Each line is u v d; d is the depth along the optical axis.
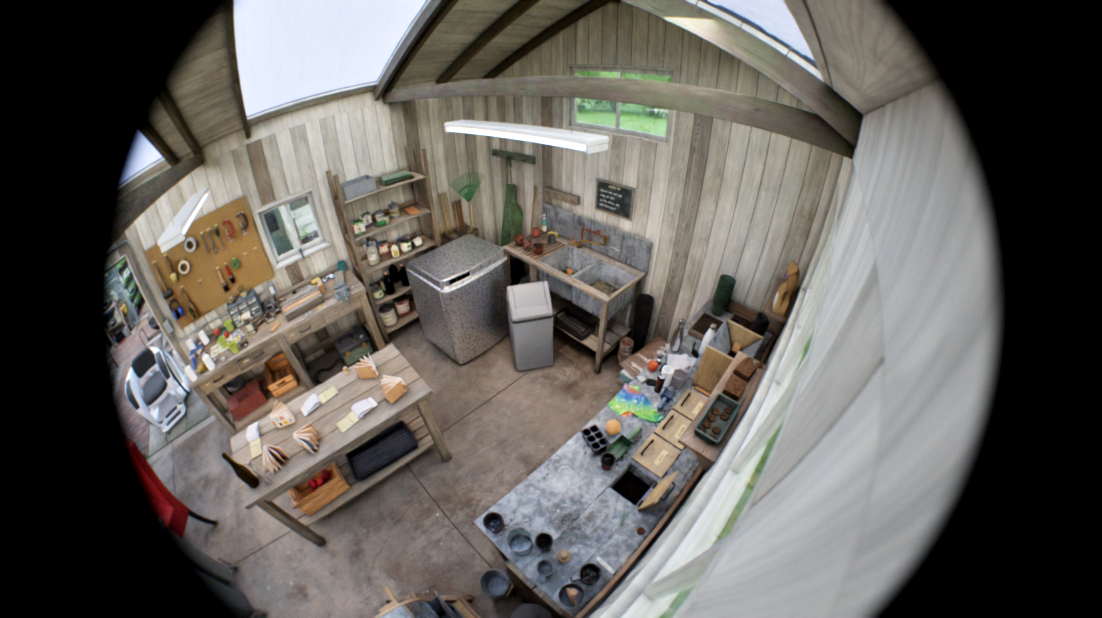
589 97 1.292
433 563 1.776
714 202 2.285
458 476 2.331
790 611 0.061
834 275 0.423
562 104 2.808
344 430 1.674
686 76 1.959
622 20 2.019
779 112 0.825
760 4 0.400
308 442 1.518
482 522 1.327
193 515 1.308
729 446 0.976
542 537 1.254
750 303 2.409
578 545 1.249
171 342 1.844
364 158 2.804
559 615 1.540
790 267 1.960
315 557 1.634
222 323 2.272
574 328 3.166
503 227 4.063
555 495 1.446
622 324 3.552
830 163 1.562
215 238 1.975
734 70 1.711
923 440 0.052
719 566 0.174
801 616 0.053
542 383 3.094
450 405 2.869
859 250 0.275
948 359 0.054
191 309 1.913
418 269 2.860
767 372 1.223
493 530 1.236
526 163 3.489
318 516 1.729
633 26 1.995
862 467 0.083
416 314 3.680
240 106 1.408
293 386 2.614
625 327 3.339
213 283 2.081
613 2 1.934
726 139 1.999
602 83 1.217
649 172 2.556
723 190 2.192
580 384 3.084
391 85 2.425
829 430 0.148
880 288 0.157
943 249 0.074
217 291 2.135
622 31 2.073
